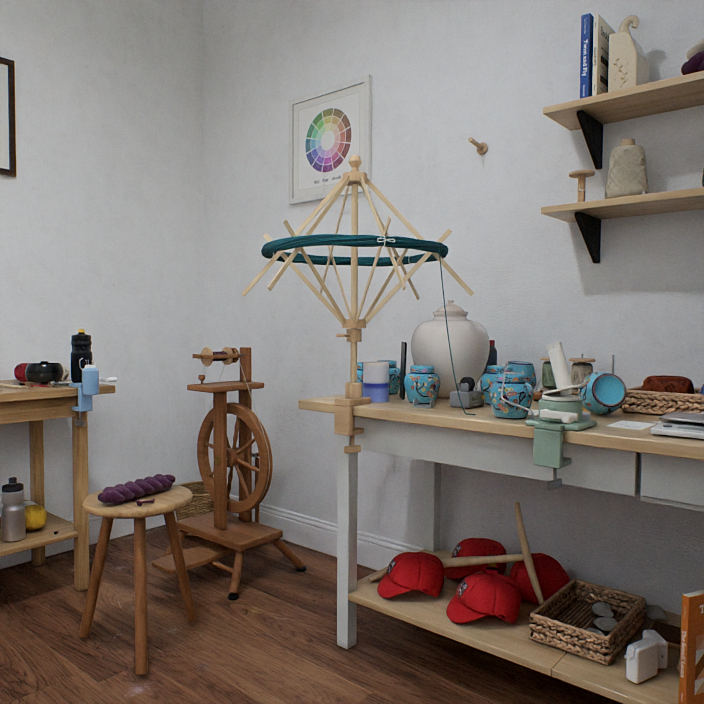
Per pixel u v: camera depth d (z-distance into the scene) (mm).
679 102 1682
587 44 1713
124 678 1704
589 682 1398
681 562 1771
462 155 2185
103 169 2736
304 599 2204
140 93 2858
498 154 2097
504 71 2074
